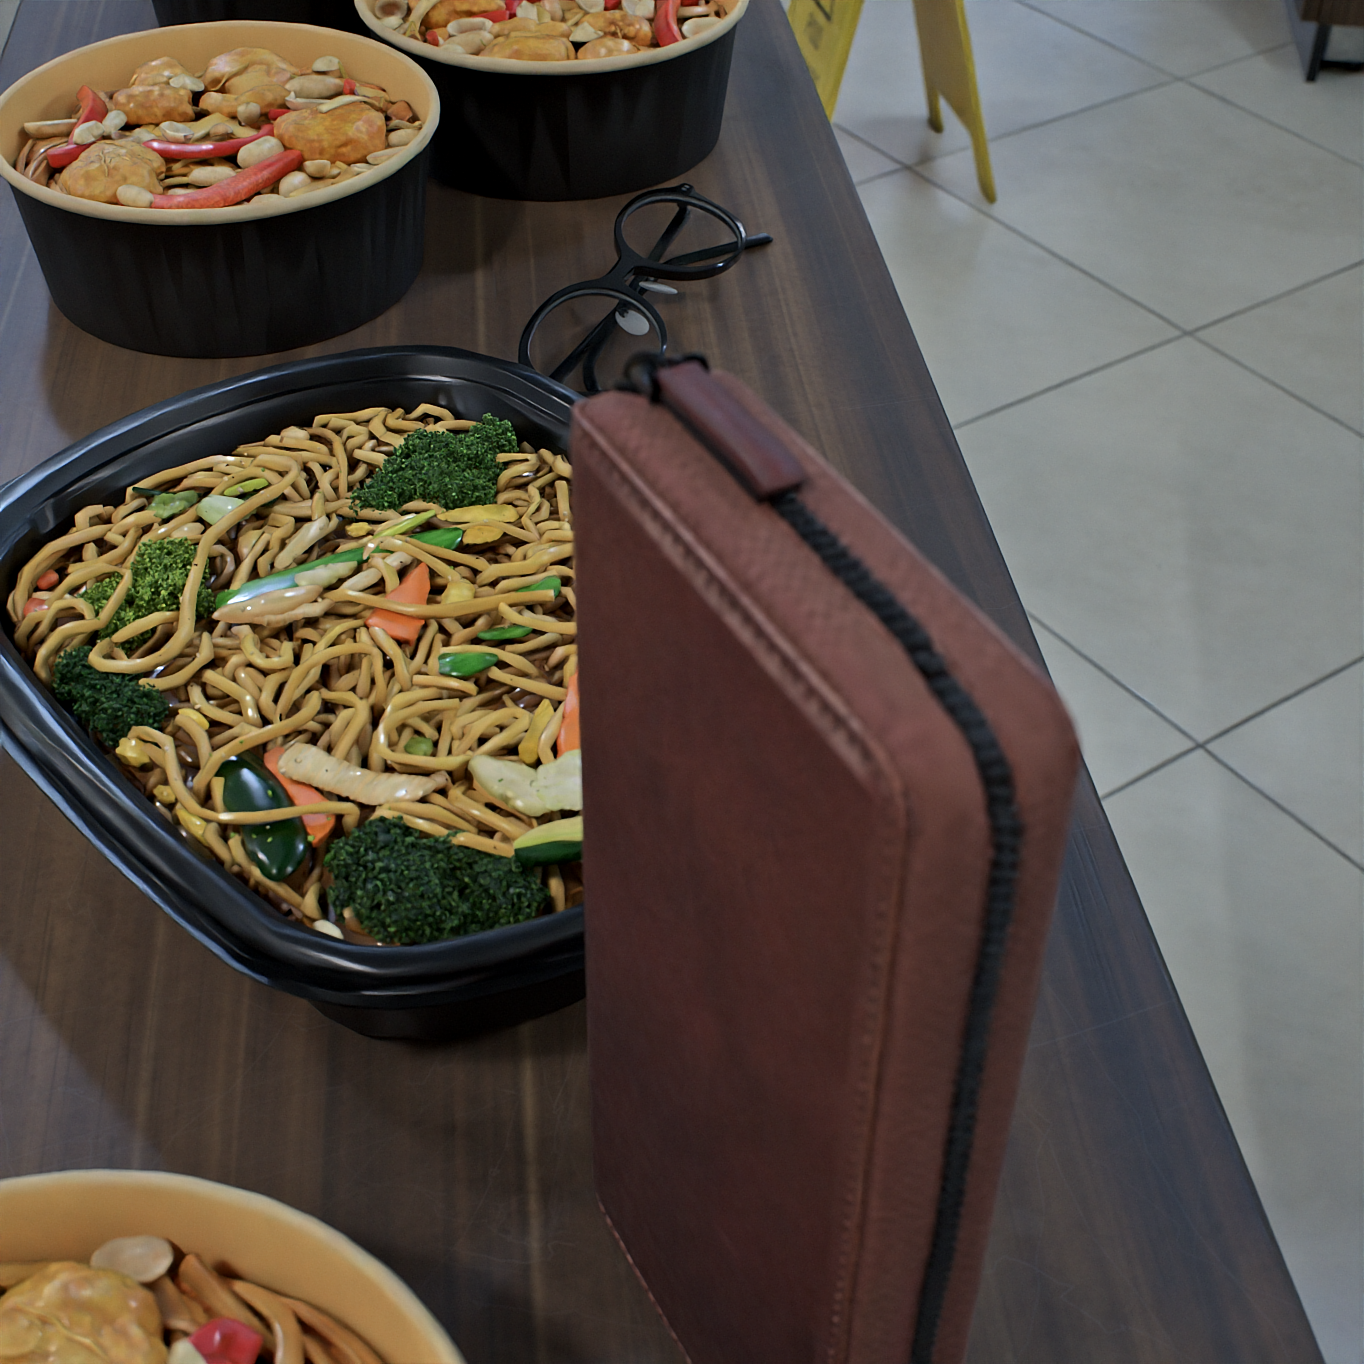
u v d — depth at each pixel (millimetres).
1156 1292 388
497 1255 392
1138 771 2022
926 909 228
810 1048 264
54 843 478
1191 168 3075
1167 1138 416
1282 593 2253
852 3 2765
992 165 3074
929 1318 289
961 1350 306
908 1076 248
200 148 652
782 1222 295
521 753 442
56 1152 410
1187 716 2088
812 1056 264
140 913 461
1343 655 2169
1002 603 554
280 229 618
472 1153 411
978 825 223
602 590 282
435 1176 406
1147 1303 386
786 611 237
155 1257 339
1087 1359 376
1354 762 2037
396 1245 394
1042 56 3396
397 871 409
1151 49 3424
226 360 647
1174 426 2515
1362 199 3002
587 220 725
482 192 738
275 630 479
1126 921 463
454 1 744
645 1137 346
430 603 485
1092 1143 414
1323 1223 1612
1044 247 2875
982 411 2536
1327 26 3259
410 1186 404
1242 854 1934
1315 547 2321
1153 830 1958
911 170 3063
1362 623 2213
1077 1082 427
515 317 671
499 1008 424
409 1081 425
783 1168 288
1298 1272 1577
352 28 806
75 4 873
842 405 631
